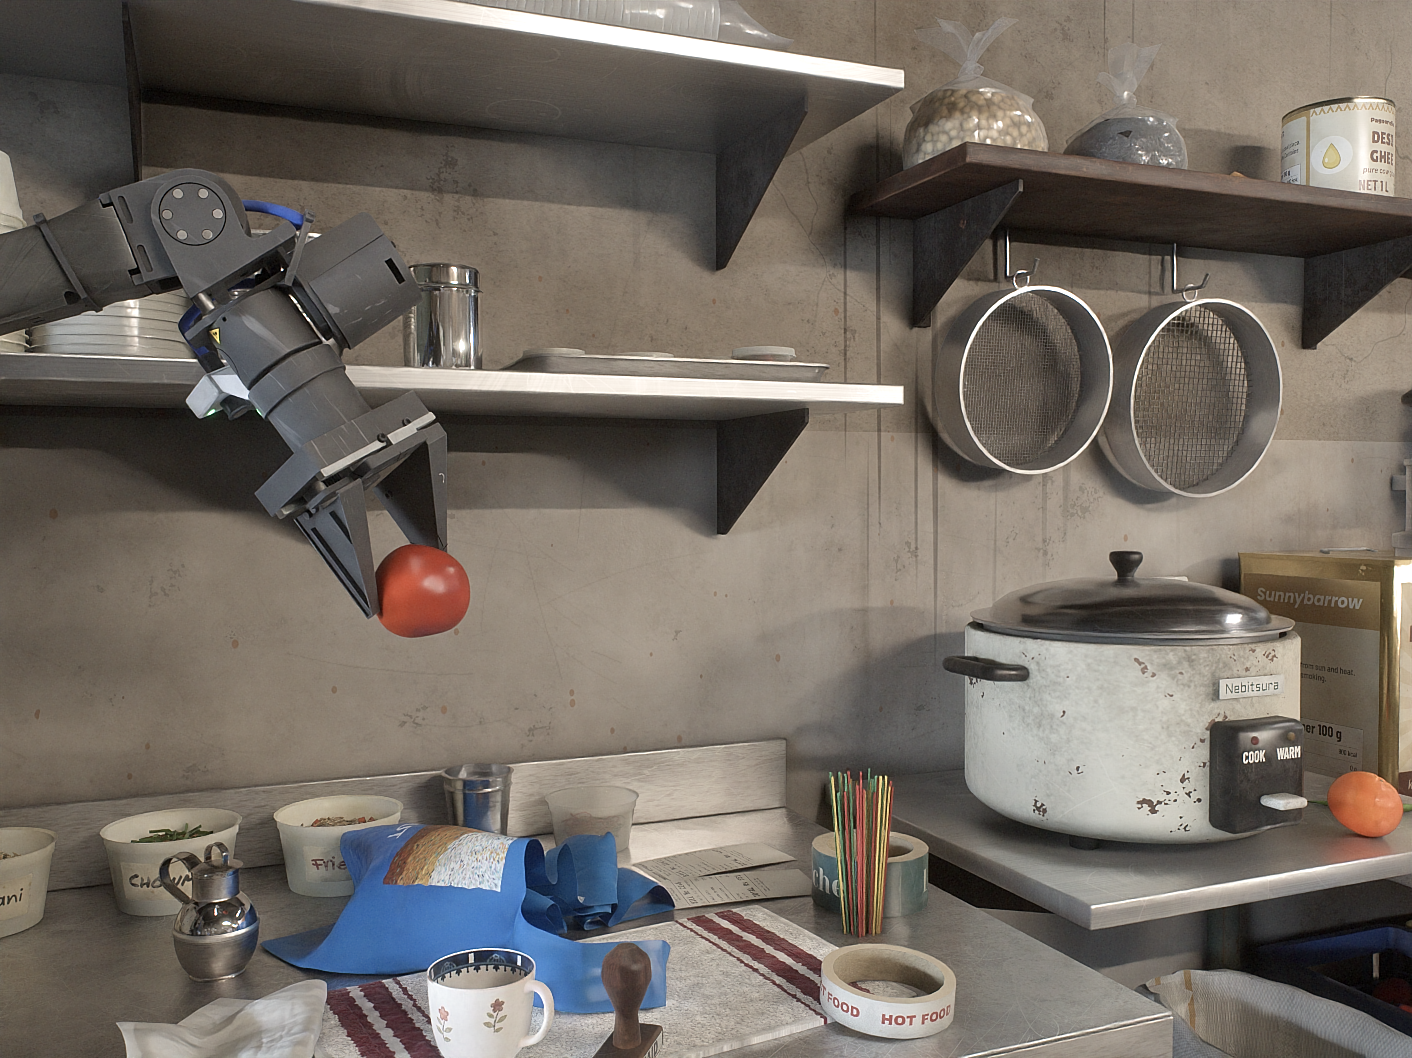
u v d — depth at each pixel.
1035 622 1.189
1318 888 1.106
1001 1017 0.837
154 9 0.951
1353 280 1.638
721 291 1.372
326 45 1.029
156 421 1.151
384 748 1.241
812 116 1.227
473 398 1.055
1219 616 1.140
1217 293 1.656
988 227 1.321
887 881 1.033
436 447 0.789
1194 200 1.371
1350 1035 1.374
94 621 1.136
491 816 1.180
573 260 1.305
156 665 1.157
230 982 0.903
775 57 1.094
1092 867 1.109
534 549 1.297
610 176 1.318
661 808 1.346
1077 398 1.548
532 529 1.295
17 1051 0.792
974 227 1.345
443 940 0.895
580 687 1.321
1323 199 1.400
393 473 0.809
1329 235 1.560
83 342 0.957
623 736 1.341
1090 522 1.582
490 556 1.278
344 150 1.211
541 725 1.305
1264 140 1.681
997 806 1.209
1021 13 1.519
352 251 0.756
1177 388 1.633
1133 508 1.609
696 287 1.360
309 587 1.209
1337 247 1.636
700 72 1.098
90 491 1.131
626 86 1.135
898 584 1.472
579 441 1.313
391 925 0.917
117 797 1.143
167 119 1.148
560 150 1.296
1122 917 1.019
